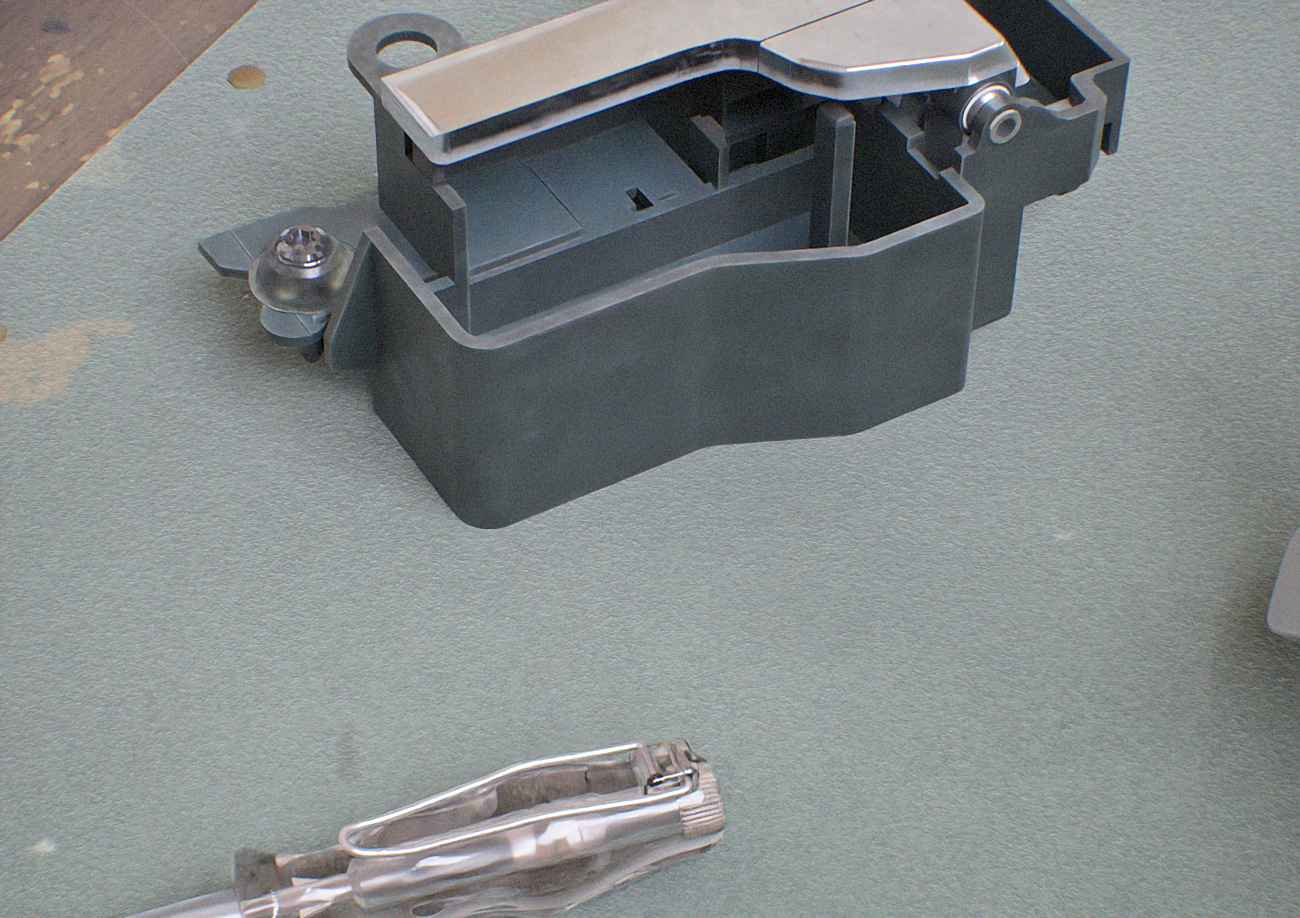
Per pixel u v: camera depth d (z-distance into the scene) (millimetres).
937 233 559
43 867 513
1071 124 575
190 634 547
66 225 618
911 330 572
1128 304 607
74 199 623
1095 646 548
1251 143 639
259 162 631
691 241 596
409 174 571
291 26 661
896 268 559
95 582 555
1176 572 560
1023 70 570
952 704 539
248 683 540
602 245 585
